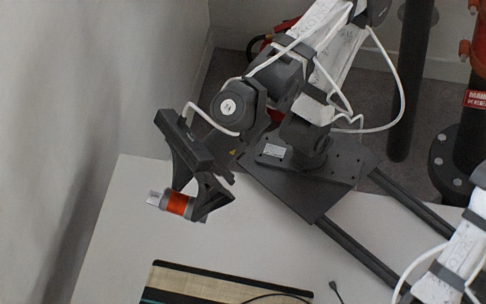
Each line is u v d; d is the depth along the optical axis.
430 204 1.903
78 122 1.962
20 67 1.619
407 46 2.154
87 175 2.073
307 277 1.824
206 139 1.587
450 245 1.329
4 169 1.619
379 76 3.038
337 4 1.624
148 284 1.823
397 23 2.878
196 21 2.866
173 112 1.562
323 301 1.796
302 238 1.870
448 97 2.986
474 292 1.694
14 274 1.734
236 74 3.059
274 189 1.901
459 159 2.425
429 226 1.876
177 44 2.681
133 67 2.291
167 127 1.539
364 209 1.901
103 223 1.901
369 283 1.813
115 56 2.138
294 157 1.903
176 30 2.645
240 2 2.947
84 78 1.955
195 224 1.894
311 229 1.880
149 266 1.847
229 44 3.096
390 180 1.911
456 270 1.398
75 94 1.917
